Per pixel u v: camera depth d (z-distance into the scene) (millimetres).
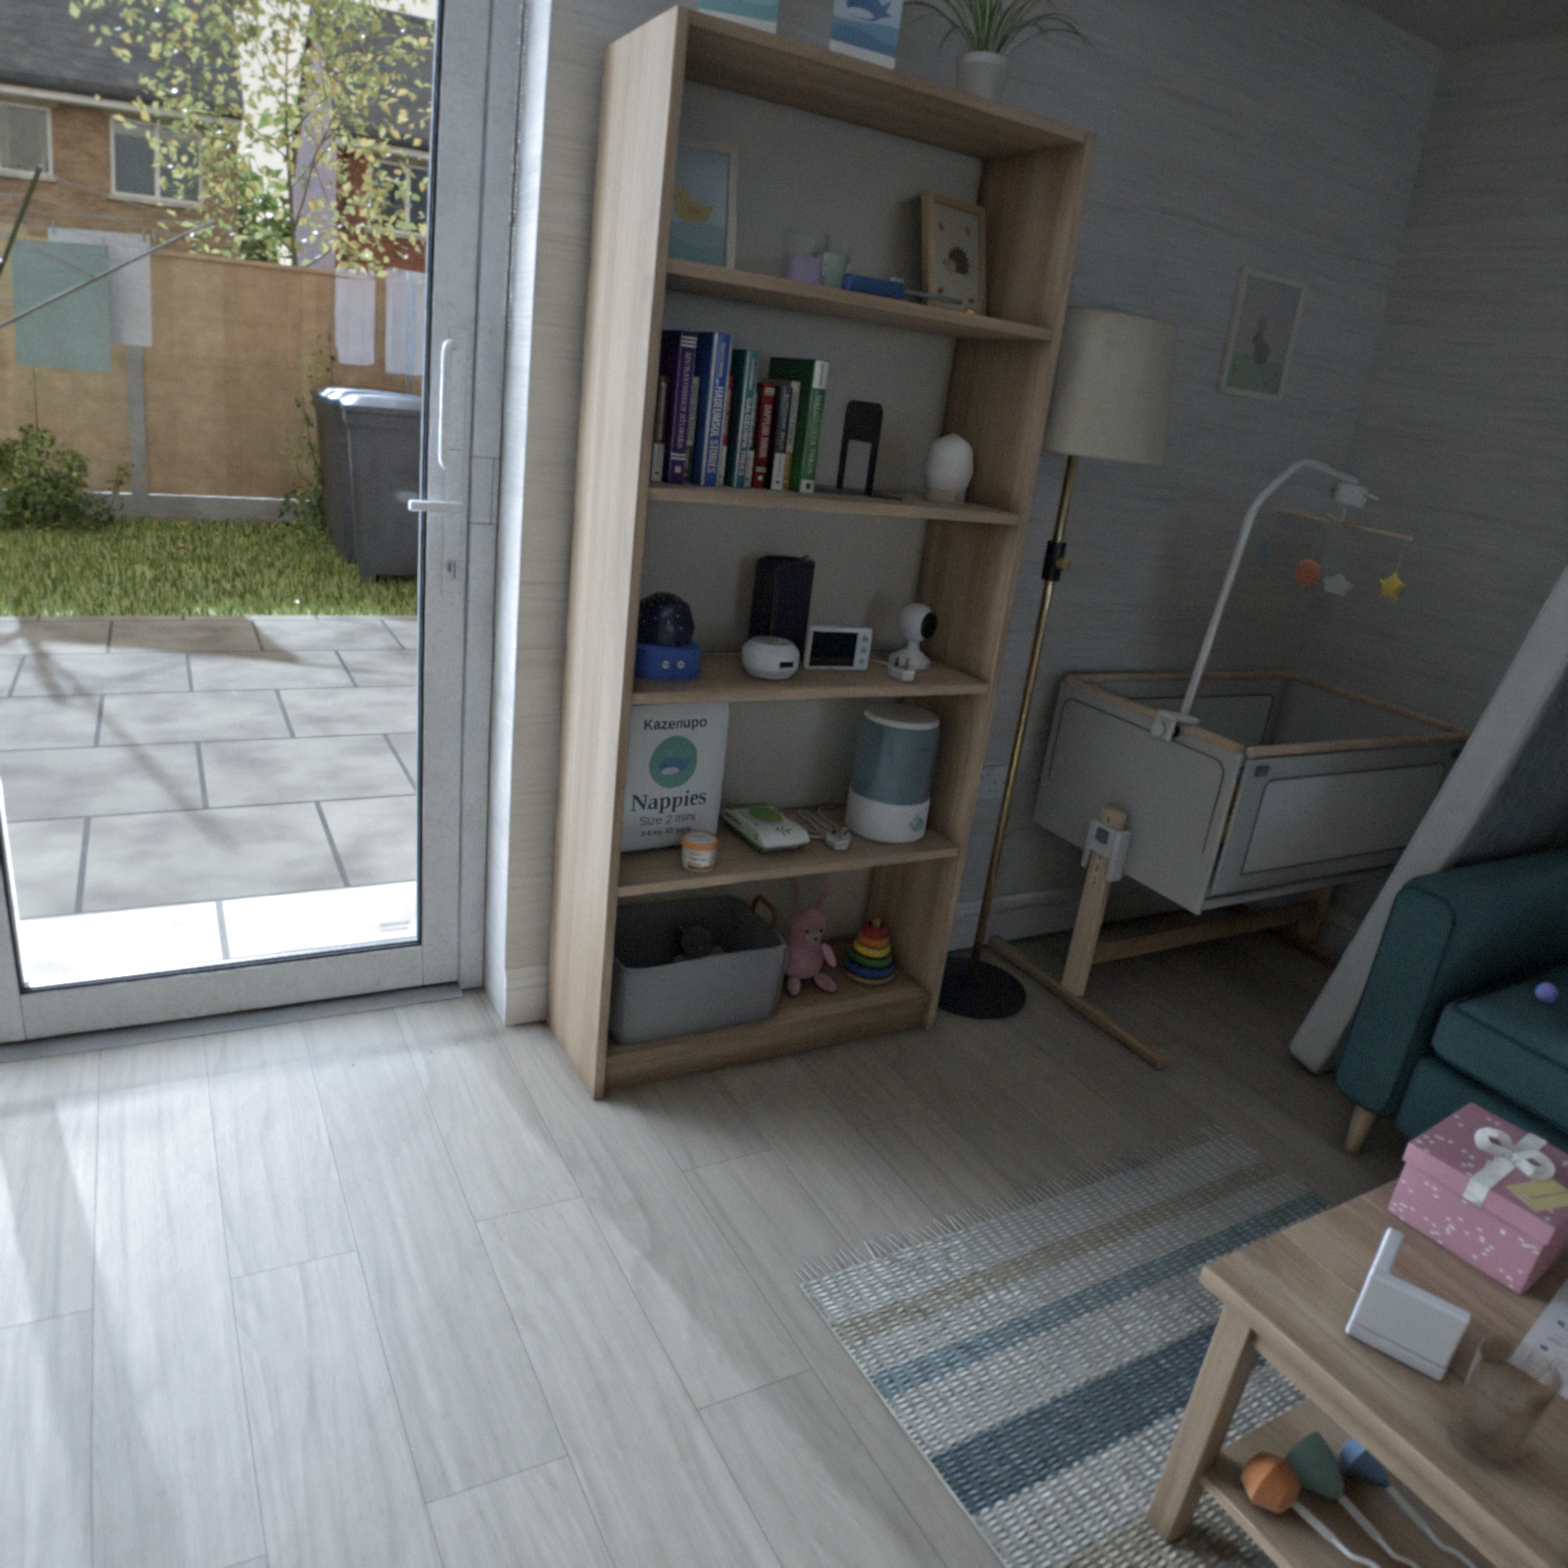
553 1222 1741
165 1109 1867
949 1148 2040
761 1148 1979
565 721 2042
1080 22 2085
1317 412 2792
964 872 2750
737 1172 1909
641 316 1622
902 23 1921
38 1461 1236
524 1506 1281
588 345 1821
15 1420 1281
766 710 2271
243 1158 1782
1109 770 2485
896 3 1669
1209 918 3180
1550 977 2019
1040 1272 1752
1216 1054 2464
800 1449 1402
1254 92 2343
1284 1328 1135
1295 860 2381
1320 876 2524
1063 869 2927
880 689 2039
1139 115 2225
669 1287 1642
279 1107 1916
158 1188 1690
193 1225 1629
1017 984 2642
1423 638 2768
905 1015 2404
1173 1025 2567
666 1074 2138
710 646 2157
